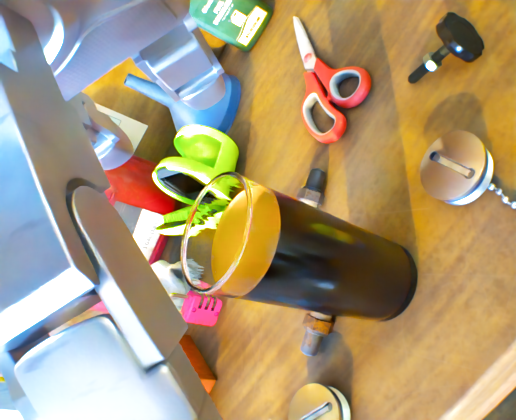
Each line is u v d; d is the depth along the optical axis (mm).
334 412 257
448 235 249
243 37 537
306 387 282
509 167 226
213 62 172
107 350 51
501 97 241
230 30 525
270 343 353
